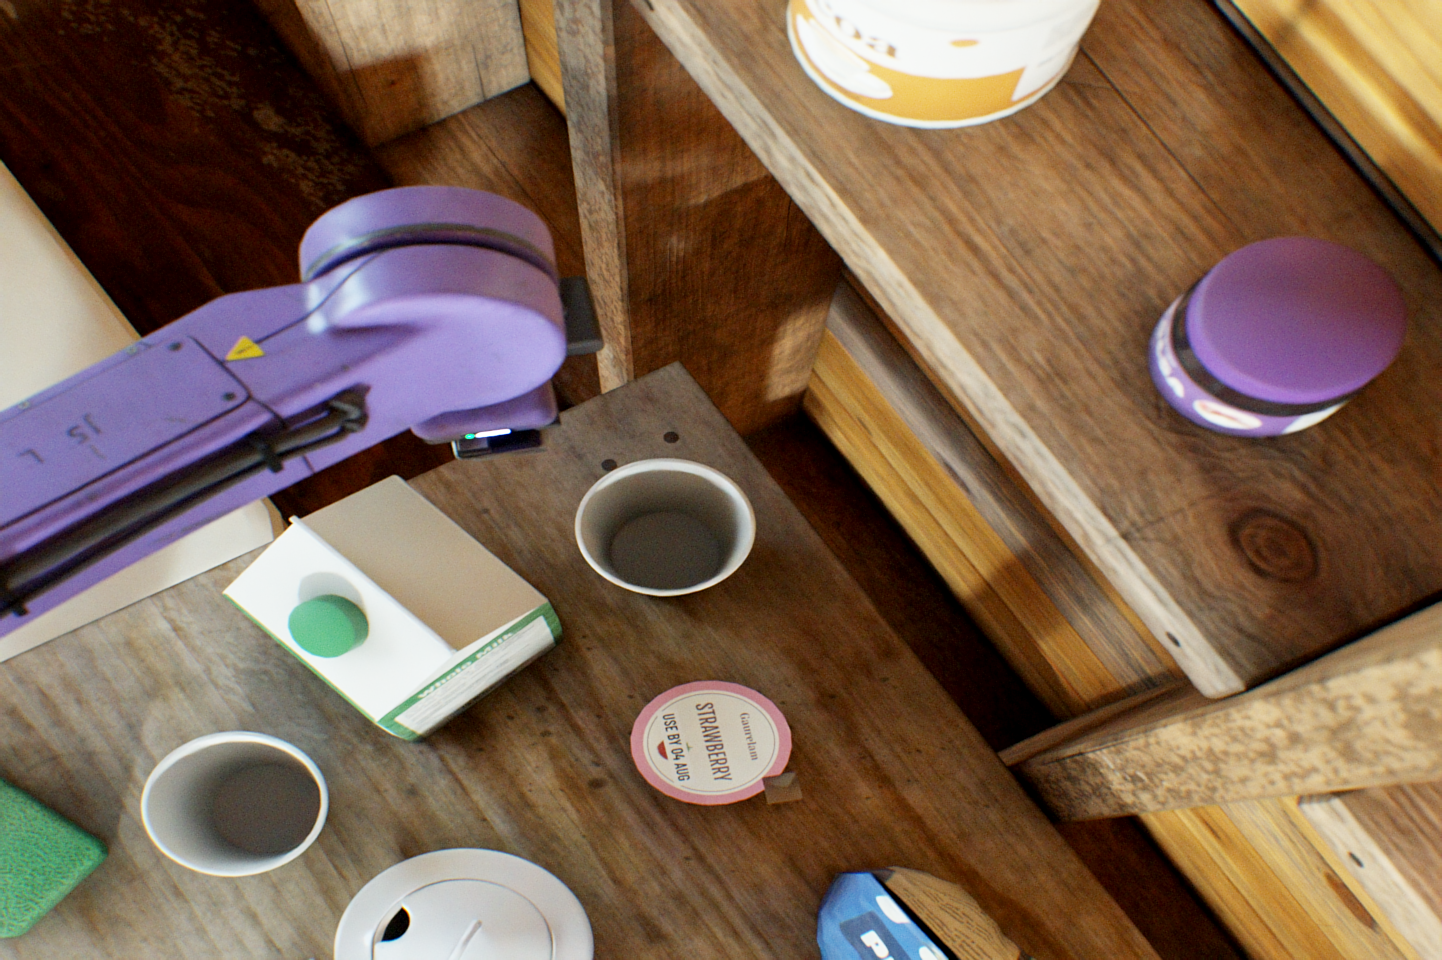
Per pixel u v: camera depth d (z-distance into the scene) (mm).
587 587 1301
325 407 798
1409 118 782
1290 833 1576
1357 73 793
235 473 797
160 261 2163
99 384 800
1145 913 2010
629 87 1034
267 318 809
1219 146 835
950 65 771
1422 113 772
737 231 1367
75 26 2210
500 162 2142
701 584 1192
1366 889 820
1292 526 806
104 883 1262
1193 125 837
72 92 2197
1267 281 747
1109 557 822
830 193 830
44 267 1760
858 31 767
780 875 1270
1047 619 1794
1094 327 820
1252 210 830
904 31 749
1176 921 2009
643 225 1262
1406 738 661
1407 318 746
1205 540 805
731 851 1272
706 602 1300
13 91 2196
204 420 786
